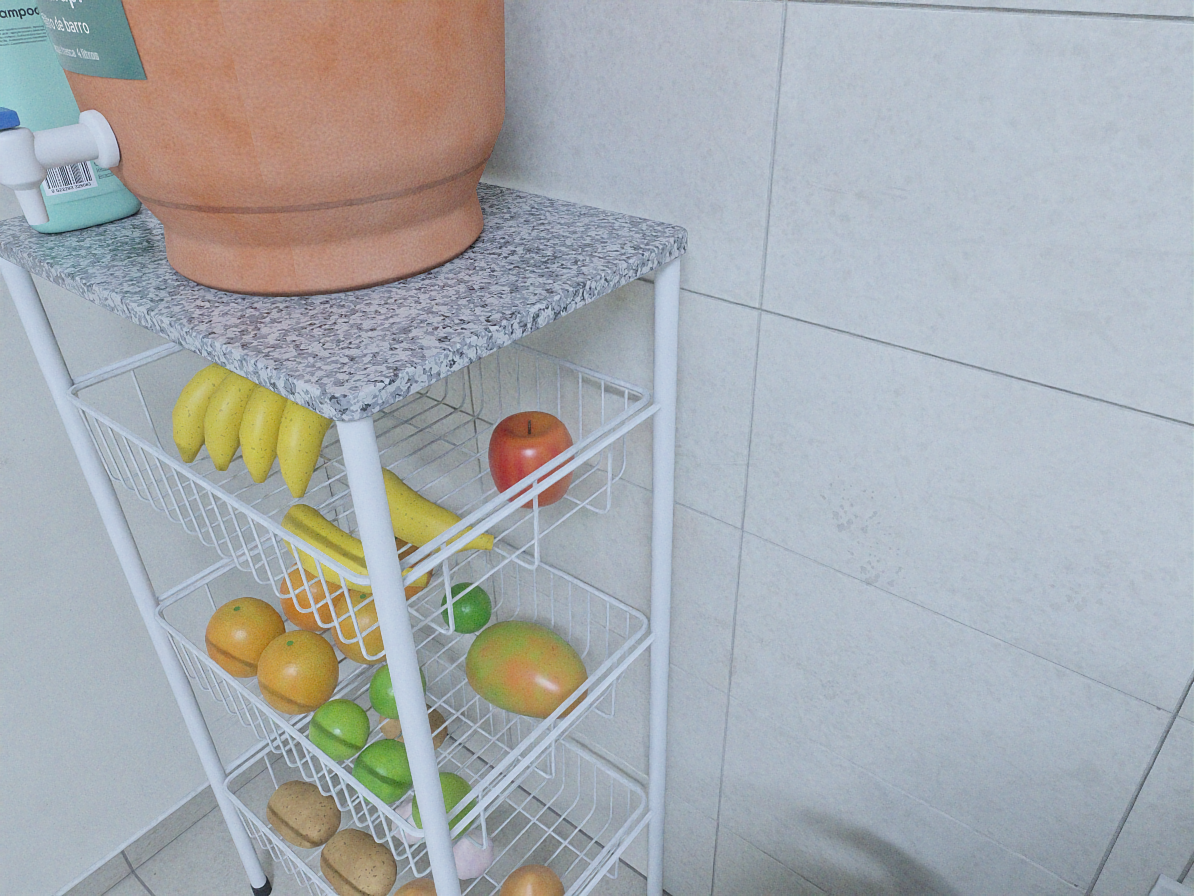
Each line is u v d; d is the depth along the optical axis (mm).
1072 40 440
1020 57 457
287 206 470
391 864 936
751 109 565
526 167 710
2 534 876
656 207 646
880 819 781
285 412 699
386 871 927
